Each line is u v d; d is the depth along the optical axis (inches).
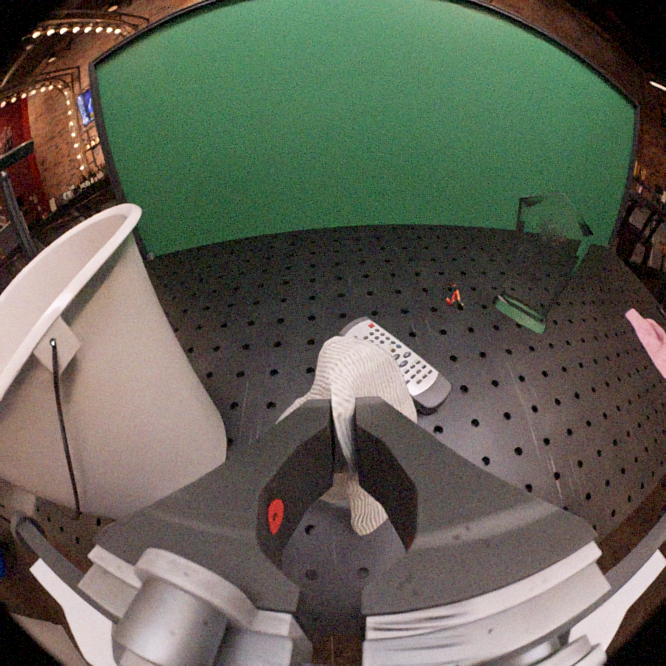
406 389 4.71
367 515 4.99
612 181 17.00
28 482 2.39
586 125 13.06
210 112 16.22
